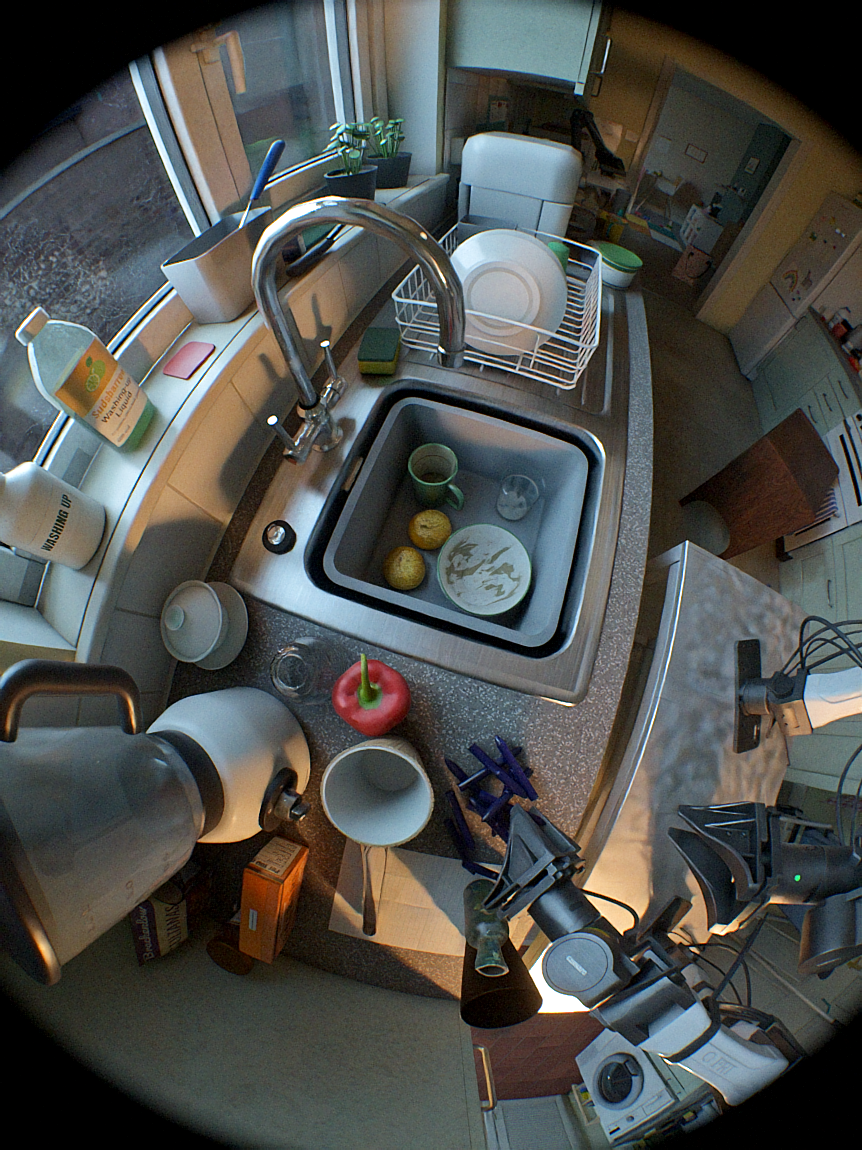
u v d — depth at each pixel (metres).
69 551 0.211
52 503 0.177
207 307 0.287
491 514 0.623
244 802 0.234
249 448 0.430
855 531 0.837
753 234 0.937
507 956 0.240
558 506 0.543
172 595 0.343
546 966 0.149
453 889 0.333
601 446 0.475
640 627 1.329
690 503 1.477
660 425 1.585
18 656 0.152
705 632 0.461
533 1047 0.734
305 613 0.406
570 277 0.596
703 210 1.865
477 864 0.329
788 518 0.912
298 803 0.285
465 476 0.639
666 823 0.391
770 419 1.562
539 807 0.361
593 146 0.683
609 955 0.136
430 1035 0.198
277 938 0.234
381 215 0.141
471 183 0.457
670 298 1.977
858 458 0.761
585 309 0.522
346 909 0.320
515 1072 0.638
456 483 0.635
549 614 0.442
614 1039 0.615
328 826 0.350
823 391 0.989
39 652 0.177
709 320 1.873
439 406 0.512
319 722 0.381
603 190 0.864
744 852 0.157
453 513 0.621
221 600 0.399
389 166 0.383
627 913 0.351
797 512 0.860
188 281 0.241
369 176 0.338
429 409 0.516
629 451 0.477
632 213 2.643
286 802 0.270
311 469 0.453
